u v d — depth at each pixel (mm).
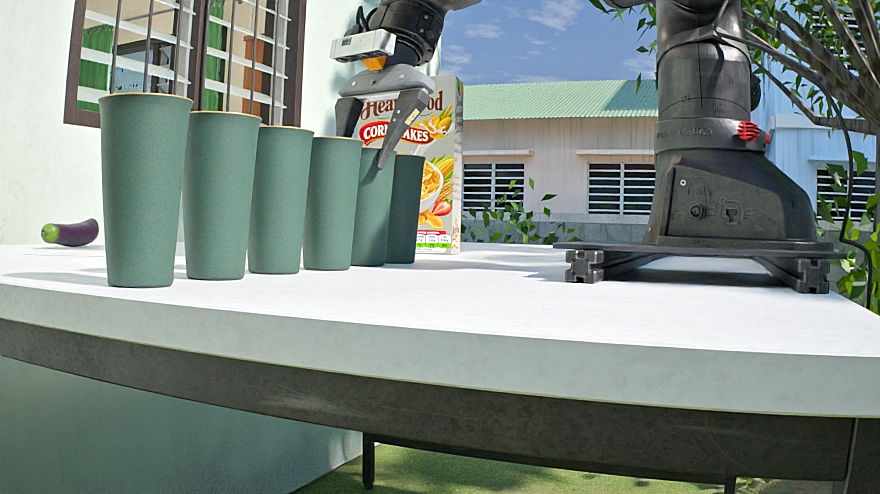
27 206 1409
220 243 581
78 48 1509
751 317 412
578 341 328
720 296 553
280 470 2349
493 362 345
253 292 499
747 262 1259
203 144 570
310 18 2420
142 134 482
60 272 608
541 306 460
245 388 414
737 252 649
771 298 539
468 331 350
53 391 1483
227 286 538
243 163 587
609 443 333
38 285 481
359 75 899
